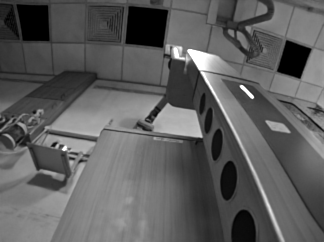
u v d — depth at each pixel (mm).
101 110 1974
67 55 2579
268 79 2697
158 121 1936
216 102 362
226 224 223
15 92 2088
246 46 2458
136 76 2759
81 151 1301
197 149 789
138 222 467
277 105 414
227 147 276
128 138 791
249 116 321
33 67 2660
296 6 2080
